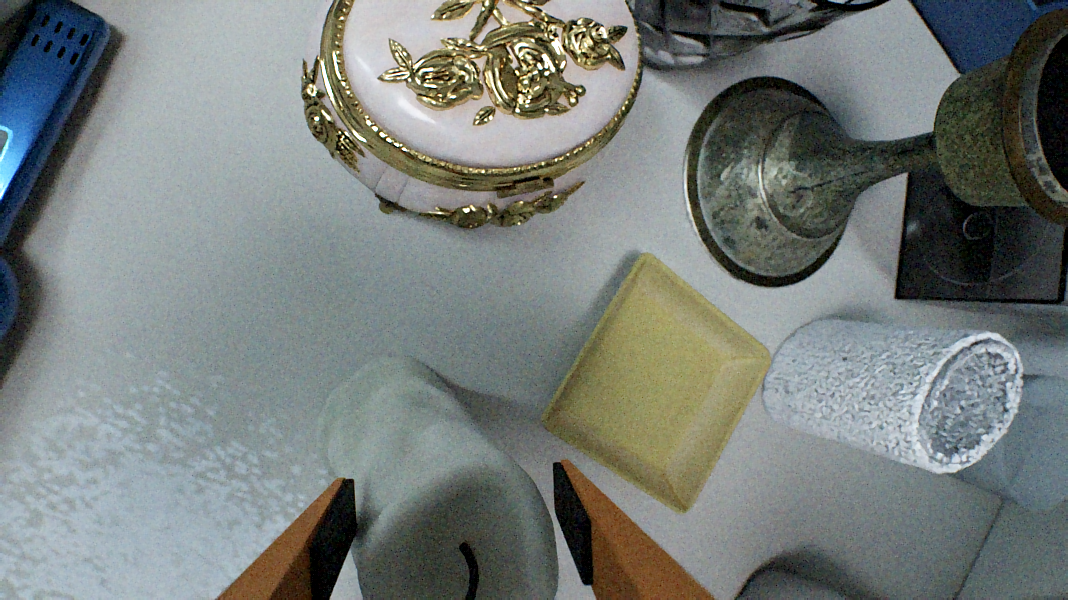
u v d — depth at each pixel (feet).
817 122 0.820
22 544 0.600
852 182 0.757
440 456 0.411
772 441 0.939
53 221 0.603
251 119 0.664
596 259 0.820
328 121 0.549
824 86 0.955
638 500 0.856
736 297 0.906
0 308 0.547
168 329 0.641
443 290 0.746
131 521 0.633
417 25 0.517
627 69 0.600
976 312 1.100
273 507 0.684
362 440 0.553
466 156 0.548
